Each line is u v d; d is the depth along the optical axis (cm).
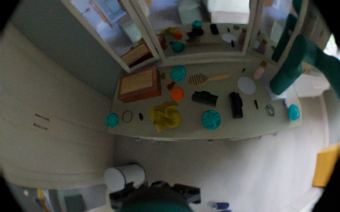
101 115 118.6
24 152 25.2
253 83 43.1
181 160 109.9
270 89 38.1
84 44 51.9
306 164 42.3
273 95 36.7
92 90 106.6
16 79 22.9
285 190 47.3
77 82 86.9
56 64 61.3
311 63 11.2
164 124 48.2
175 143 118.7
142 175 107.6
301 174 41.7
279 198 46.6
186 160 108.4
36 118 43.5
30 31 21.1
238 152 94.2
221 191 83.6
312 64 10.9
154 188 8.8
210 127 40.2
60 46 47.6
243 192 74.1
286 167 61.5
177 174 105.1
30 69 35.7
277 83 32.0
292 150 65.1
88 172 86.0
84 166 83.0
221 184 87.0
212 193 85.8
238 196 74.1
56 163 53.6
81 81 93.5
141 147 128.1
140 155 124.7
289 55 20.3
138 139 62.8
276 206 42.4
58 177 50.0
